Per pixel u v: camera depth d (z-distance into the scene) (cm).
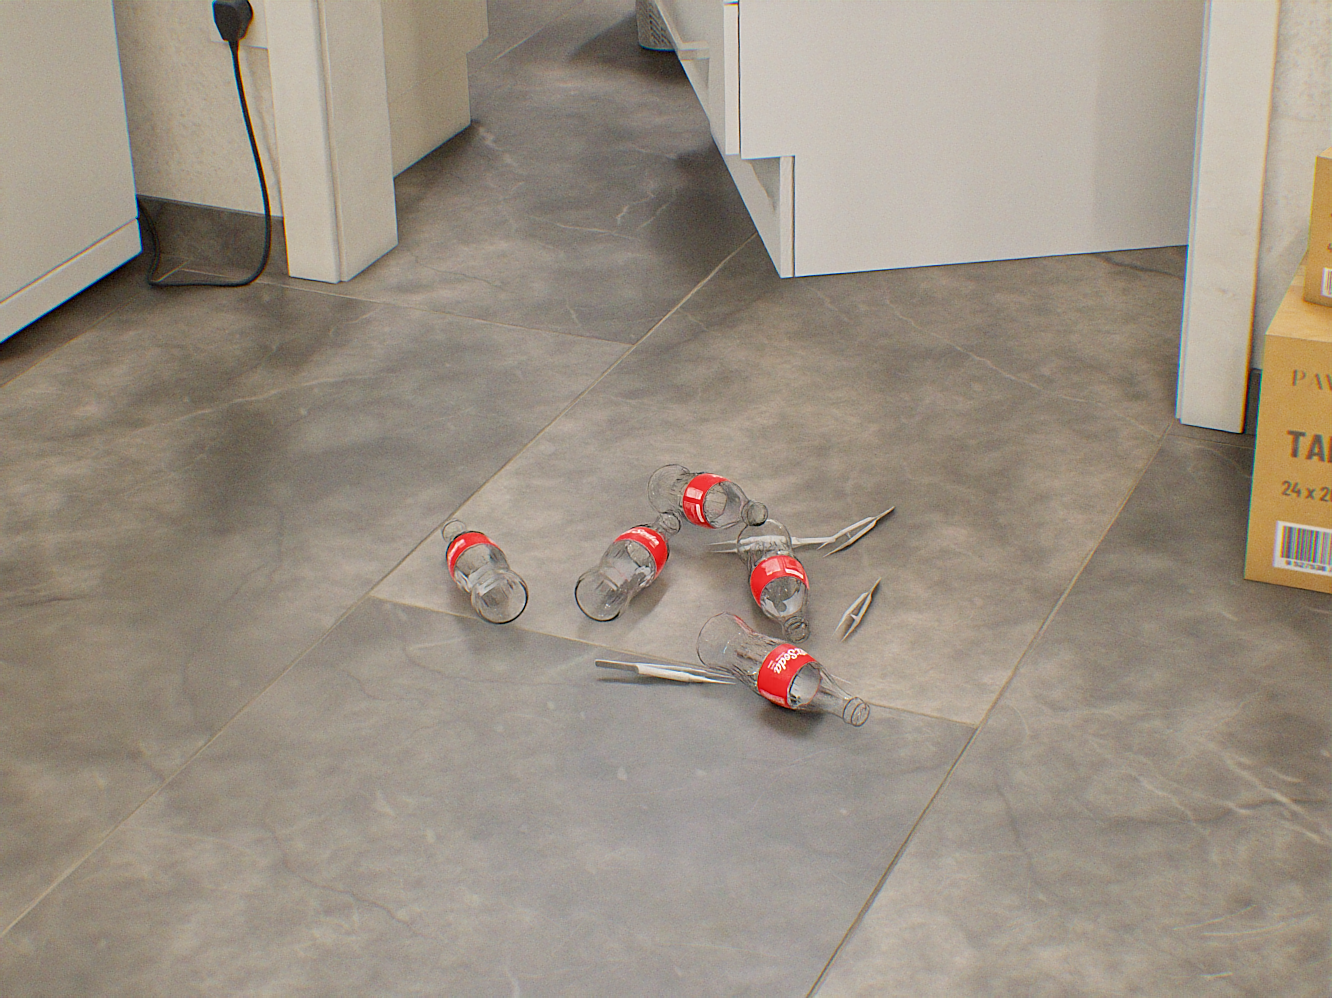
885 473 272.1
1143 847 214.2
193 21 311.5
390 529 264.0
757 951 203.6
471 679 239.0
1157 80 312.1
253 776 226.2
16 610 251.7
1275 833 215.5
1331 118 260.8
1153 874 211.0
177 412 288.4
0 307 300.3
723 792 222.4
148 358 300.8
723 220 332.8
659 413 285.4
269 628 247.7
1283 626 243.8
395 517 266.2
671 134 360.1
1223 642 241.6
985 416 283.0
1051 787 222.0
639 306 310.3
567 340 302.4
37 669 242.3
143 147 322.6
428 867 214.1
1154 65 311.2
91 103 309.2
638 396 289.2
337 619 249.0
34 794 224.6
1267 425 243.7
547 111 369.2
